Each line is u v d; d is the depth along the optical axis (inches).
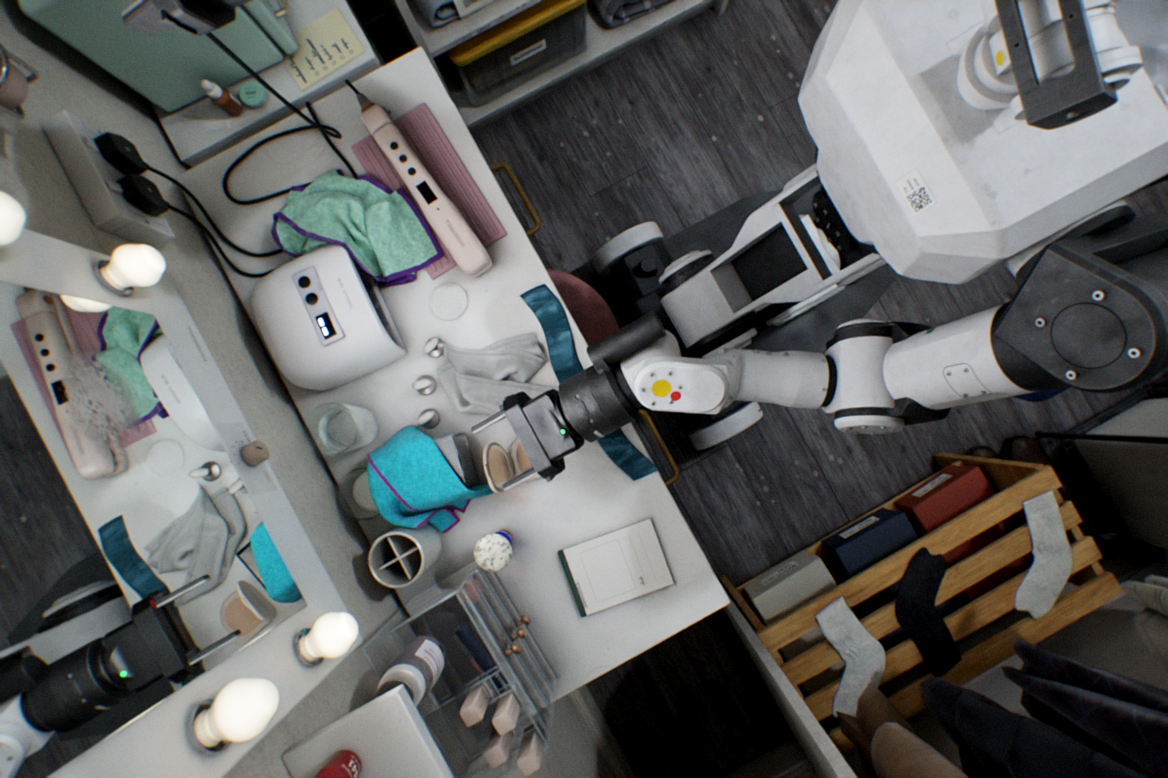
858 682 48.06
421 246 35.64
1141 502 57.13
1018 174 17.34
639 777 63.80
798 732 46.12
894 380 26.01
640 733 63.97
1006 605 48.58
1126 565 61.95
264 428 31.90
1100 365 17.55
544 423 29.80
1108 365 17.36
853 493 65.08
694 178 66.17
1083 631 57.53
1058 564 48.56
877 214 21.76
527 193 65.96
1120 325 16.77
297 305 32.27
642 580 35.03
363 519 35.31
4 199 17.50
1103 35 13.20
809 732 30.76
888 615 48.48
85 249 22.98
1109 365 17.33
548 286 35.90
